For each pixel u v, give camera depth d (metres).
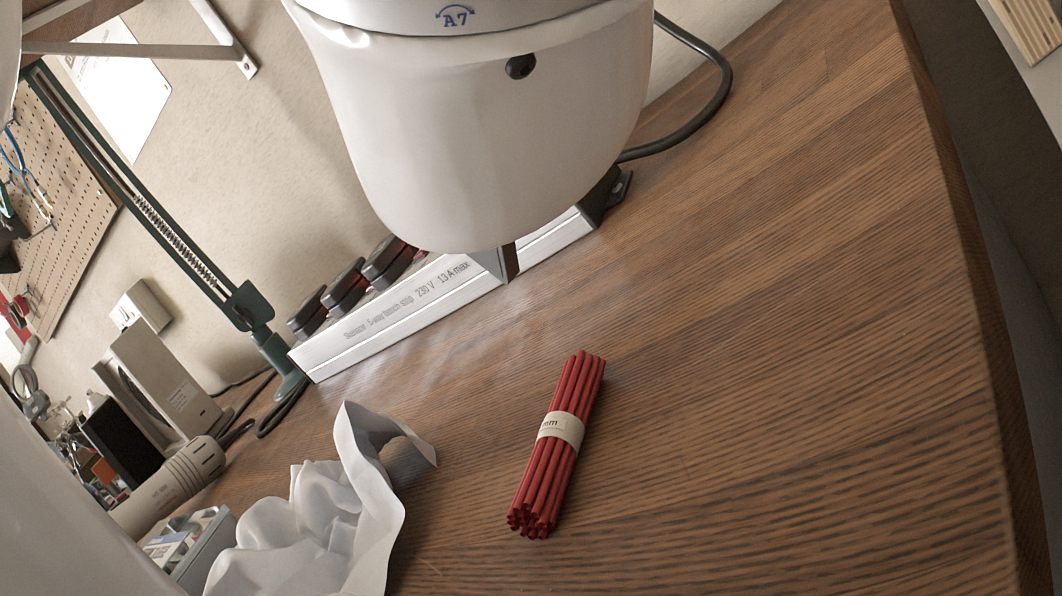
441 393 0.392
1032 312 0.331
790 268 0.235
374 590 0.239
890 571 0.109
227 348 1.004
